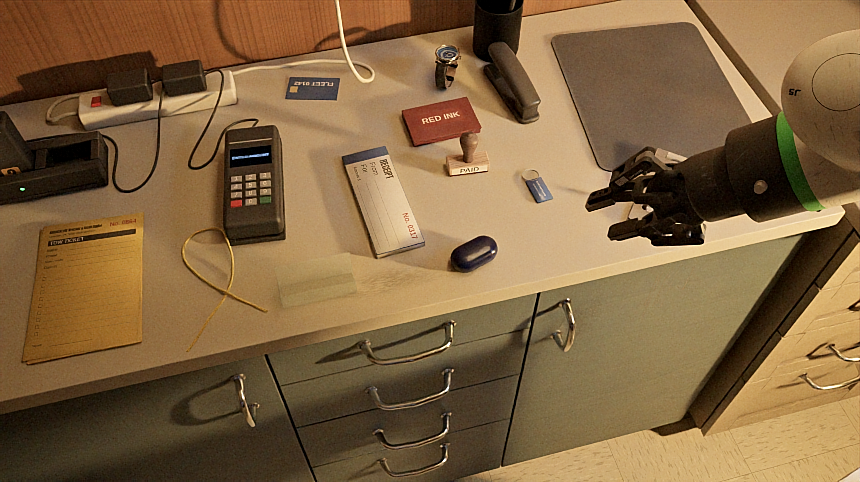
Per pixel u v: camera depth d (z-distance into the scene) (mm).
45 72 1175
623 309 1180
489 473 1756
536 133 1151
